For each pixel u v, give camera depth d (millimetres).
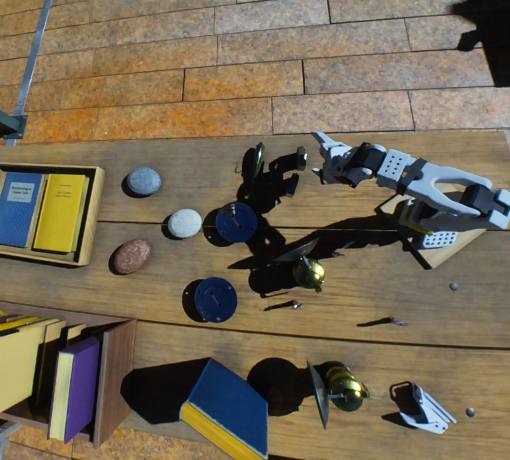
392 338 563
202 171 748
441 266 581
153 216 739
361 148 487
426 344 561
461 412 504
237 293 647
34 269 763
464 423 498
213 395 475
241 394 526
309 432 544
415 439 507
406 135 671
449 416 482
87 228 723
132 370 638
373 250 616
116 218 758
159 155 786
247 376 595
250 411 484
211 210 714
